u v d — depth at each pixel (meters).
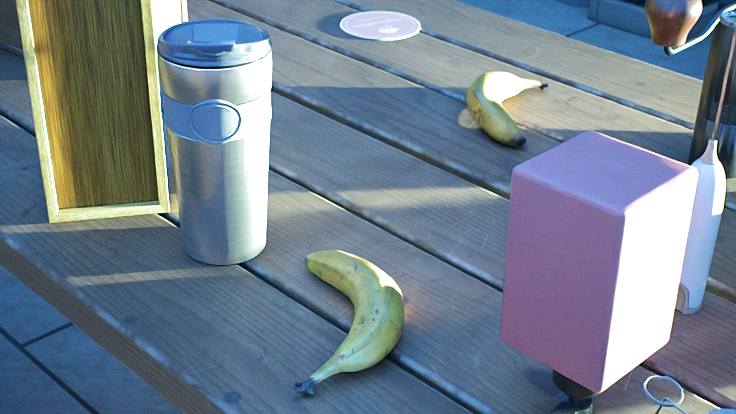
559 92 1.160
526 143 1.050
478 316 0.796
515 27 1.334
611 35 3.426
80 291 0.816
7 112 1.098
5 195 0.943
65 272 0.838
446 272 0.848
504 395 0.718
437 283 0.834
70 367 1.919
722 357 0.758
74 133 0.876
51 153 0.880
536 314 0.643
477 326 0.785
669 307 0.654
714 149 0.746
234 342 0.763
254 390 0.718
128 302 0.804
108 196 0.911
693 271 0.782
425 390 0.721
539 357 0.655
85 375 1.900
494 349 0.762
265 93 0.794
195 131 0.783
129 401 1.841
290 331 0.776
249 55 0.762
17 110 1.099
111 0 0.827
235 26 0.813
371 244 0.882
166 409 1.824
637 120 1.101
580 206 0.587
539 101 1.139
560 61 1.238
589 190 0.590
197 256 0.851
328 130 1.069
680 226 0.623
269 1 1.405
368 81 1.178
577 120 1.099
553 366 0.649
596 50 1.270
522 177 0.611
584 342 0.622
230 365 0.741
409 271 0.848
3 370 1.909
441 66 1.219
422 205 0.940
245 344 0.762
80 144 0.882
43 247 0.870
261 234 0.858
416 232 0.900
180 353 0.751
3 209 0.922
